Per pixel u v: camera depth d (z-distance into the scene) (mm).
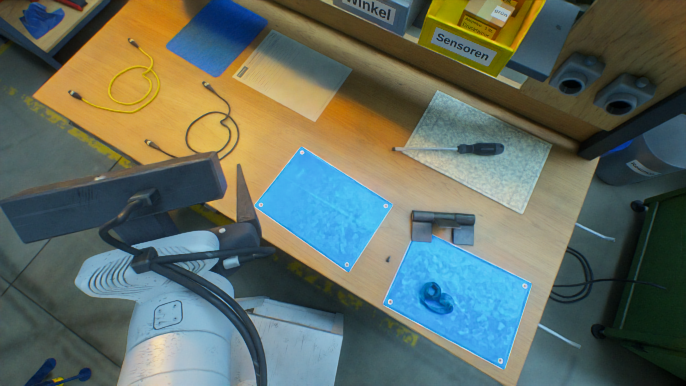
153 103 879
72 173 1766
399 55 907
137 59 926
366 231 762
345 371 1452
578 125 789
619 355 1463
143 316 213
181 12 979
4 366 1471
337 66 912
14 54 2022
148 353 192
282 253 1620
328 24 951
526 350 681
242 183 371
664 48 532
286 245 755
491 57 489
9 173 1769
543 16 559
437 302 711
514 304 708
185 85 897
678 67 545
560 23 553
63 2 1868
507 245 751
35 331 1516
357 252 746
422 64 890
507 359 675
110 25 966
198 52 929
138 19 972
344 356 1471
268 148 834
